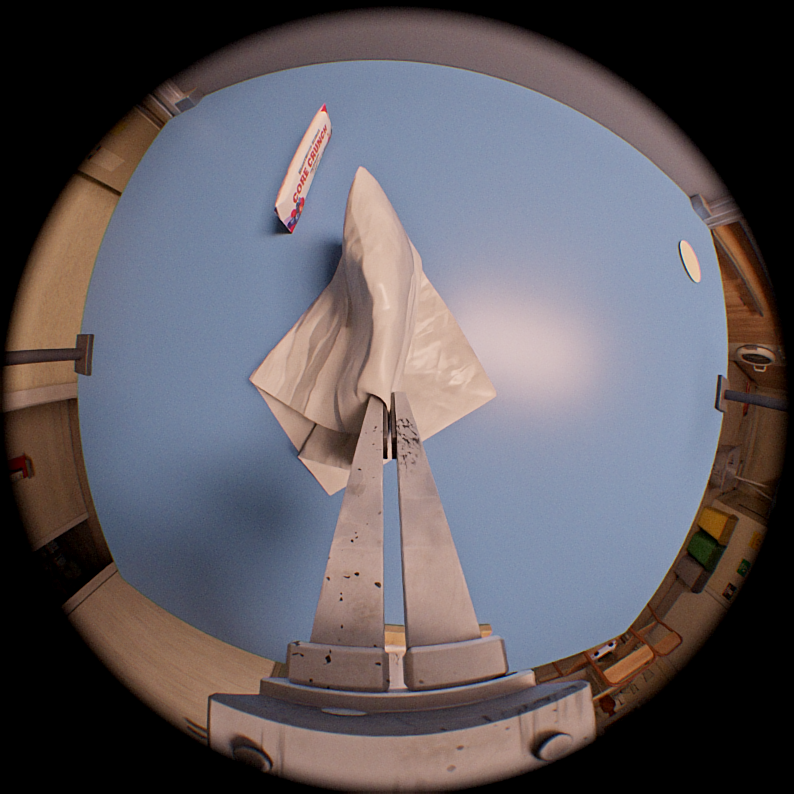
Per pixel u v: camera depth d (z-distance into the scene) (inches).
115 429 8.91
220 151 7.33
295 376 7.46
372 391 4.90
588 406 8.96
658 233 7.89
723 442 43.69
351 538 2.76
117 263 7.84
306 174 6.89
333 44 4.67
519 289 8.45
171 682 11.47
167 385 8.71
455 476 9.19
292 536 9.45
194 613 10.39
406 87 7.00
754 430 41.61
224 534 9.49
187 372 8.66
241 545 9.54
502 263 8.34
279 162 7.65
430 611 2.06
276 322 8.52
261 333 8.55
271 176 7.74
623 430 9.10
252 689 18.38
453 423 8.97
